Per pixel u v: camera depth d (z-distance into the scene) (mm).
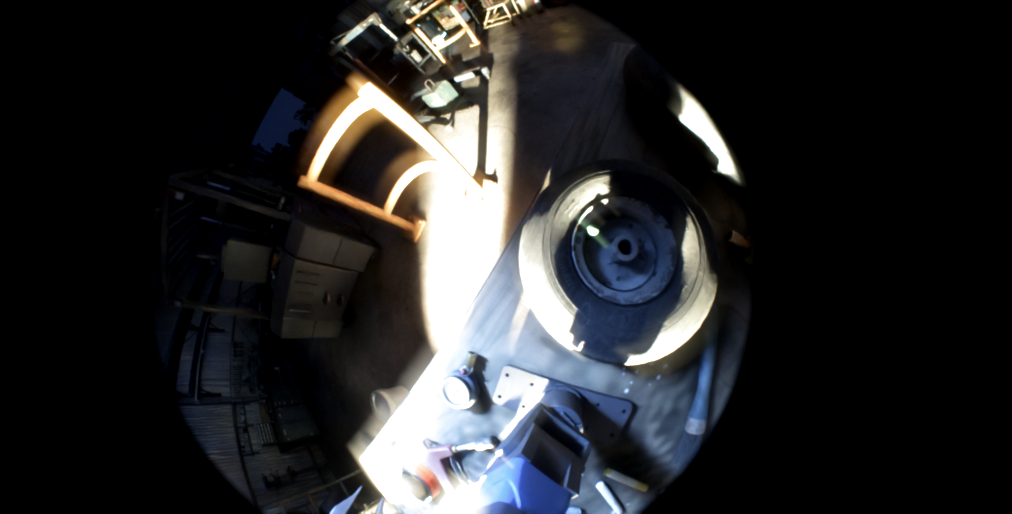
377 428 1709
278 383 3242
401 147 2228
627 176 145
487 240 1303
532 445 116
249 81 3779
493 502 72
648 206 134
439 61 2366
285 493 1488
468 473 260
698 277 95
